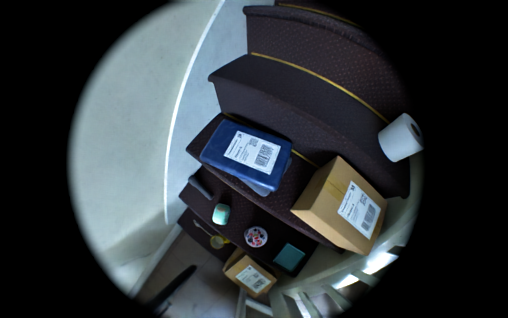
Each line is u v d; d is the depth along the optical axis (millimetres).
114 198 275
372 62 180
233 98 415
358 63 211
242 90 327
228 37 293
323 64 291
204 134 501
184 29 191
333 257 344
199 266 781
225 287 708
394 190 205
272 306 371
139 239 469
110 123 188
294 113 288
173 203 607
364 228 209
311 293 341
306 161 446
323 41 226
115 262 330
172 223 701
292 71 349
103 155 201
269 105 345
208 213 577
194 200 602
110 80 139
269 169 358
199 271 762
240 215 570
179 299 634
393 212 213
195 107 403
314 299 605
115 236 311
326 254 394
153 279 694
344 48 205
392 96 199
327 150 335
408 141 149
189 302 630
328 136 270
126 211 341
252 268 463
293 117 326
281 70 350
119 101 183
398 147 179
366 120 267
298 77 334
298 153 442
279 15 212
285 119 354
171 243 845
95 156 181
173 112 354
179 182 568
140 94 222
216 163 373
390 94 200
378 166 216
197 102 396
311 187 341
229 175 434
